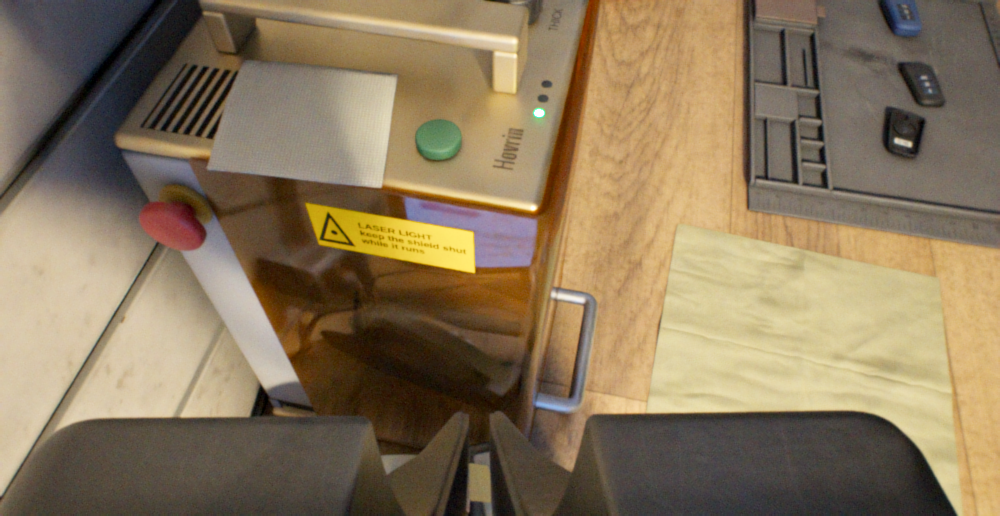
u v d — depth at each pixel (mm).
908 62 792
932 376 568
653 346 588
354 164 298
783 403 557
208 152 305
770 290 619
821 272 630
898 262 637
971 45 809
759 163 703
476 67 335
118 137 310
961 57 797
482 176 295
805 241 651
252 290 396
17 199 289
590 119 744
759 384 567
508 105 320
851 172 696
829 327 597
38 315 311
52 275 315
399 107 319
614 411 555
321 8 311
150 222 321
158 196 332
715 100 761
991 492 517
